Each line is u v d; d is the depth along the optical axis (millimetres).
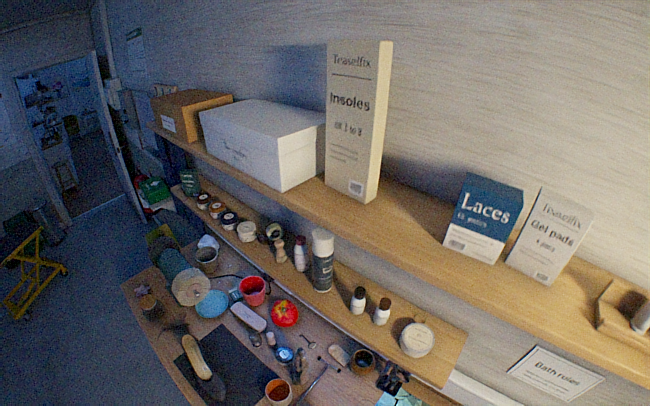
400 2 381
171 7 840
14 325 1462
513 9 279
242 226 867
